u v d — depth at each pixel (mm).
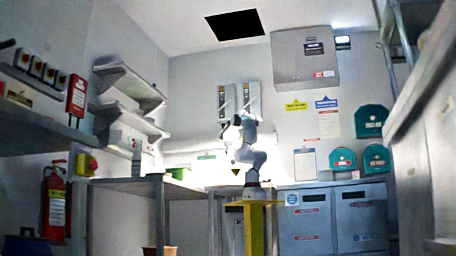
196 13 3346
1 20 1695
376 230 2508
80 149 1236
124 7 3157
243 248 2825
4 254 1439
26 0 1896
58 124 1107
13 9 1787
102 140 2637
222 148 3734
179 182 2502
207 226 3594
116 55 3039
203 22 3510
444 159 672
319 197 2723
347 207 2614
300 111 3633
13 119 938
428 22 1126
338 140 3455
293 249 2645
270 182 2814
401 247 1123
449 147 636
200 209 3659
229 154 3148
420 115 838
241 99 3715
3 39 1721
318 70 3426
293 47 3807
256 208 2435
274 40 3634
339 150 3380
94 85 2684
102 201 2661
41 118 1023
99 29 2773
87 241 2325
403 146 1065
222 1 3165
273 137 3539
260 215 2434
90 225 2360
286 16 3422
